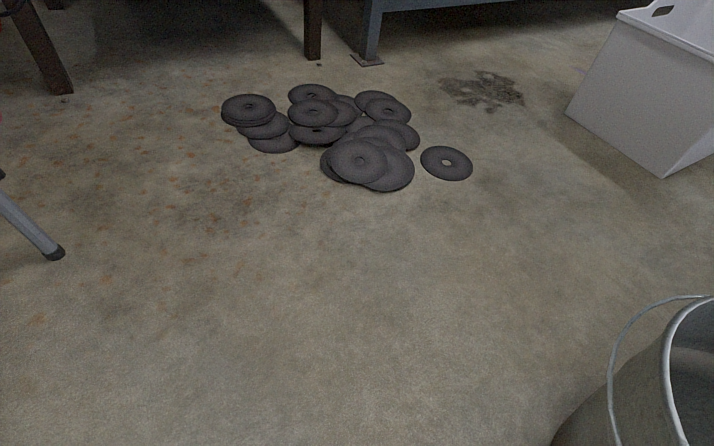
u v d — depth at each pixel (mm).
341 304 594
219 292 584
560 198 826
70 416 454
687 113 827
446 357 556
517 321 610
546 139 976
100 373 489
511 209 785
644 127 909
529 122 1022
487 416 508
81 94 878
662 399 284
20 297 543
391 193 775
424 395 517
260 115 879
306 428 474
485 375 545
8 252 588
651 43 842
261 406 485
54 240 612
